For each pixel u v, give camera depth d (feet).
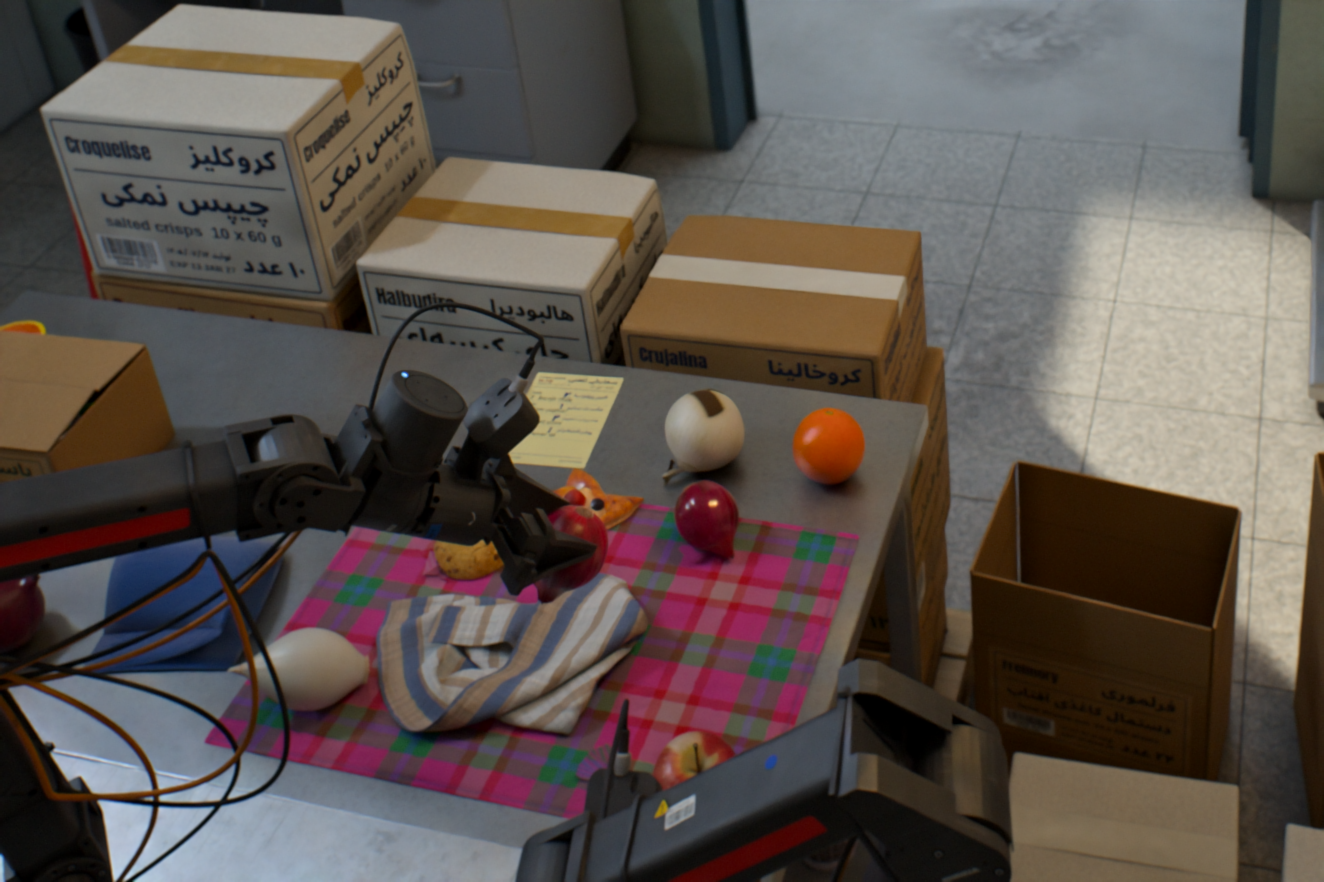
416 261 6.699
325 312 6.816
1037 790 6.292
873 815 2.845
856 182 12.323
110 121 6.638
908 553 6.062
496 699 4.739
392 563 5.370
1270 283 10.903
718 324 6.460
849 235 6.958
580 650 4.853
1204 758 7.047
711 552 5.326
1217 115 12.863
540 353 6.679
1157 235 11.471
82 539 3.571
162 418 5.933
